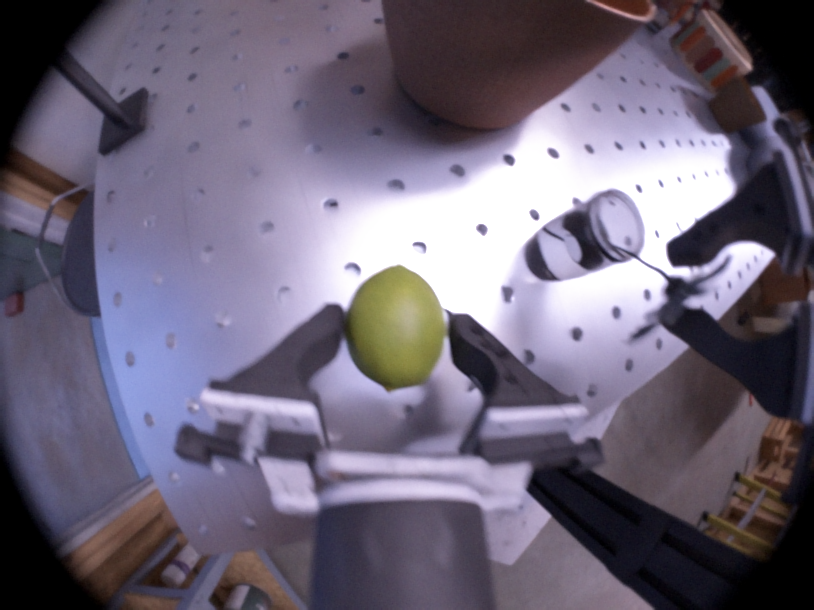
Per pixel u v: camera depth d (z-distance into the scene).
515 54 0.121
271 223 0.202
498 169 0.225
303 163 0.204
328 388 0.195
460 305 0.211
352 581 0.053
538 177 0.229
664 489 1.034
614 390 0.225
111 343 0.171
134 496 0.577
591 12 0.081
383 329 0.142
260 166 0.199
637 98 0.267
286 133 0.204
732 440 1.147
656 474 1.028
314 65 0.212
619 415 1.012
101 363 0.747
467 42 0.122
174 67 0.192
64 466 0.653
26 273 0.559
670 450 1.049
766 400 0.059
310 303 0.198
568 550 0.942
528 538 0.450
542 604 0.906
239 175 0.197
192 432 0.092
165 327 0.180
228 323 0.199
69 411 0.698
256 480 0.181
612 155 0.246
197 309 0.186
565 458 0.105
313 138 0.206
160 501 0.679
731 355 0.077
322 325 0.140
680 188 0.262
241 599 0.576
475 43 0.121
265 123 0.202
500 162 0.225
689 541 0.106
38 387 0.662
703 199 0.270
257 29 0.207
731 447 1.144
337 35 0.217
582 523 0.207
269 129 0.202
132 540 0.512
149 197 0.184
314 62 0.212
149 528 0.616
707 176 0.281
